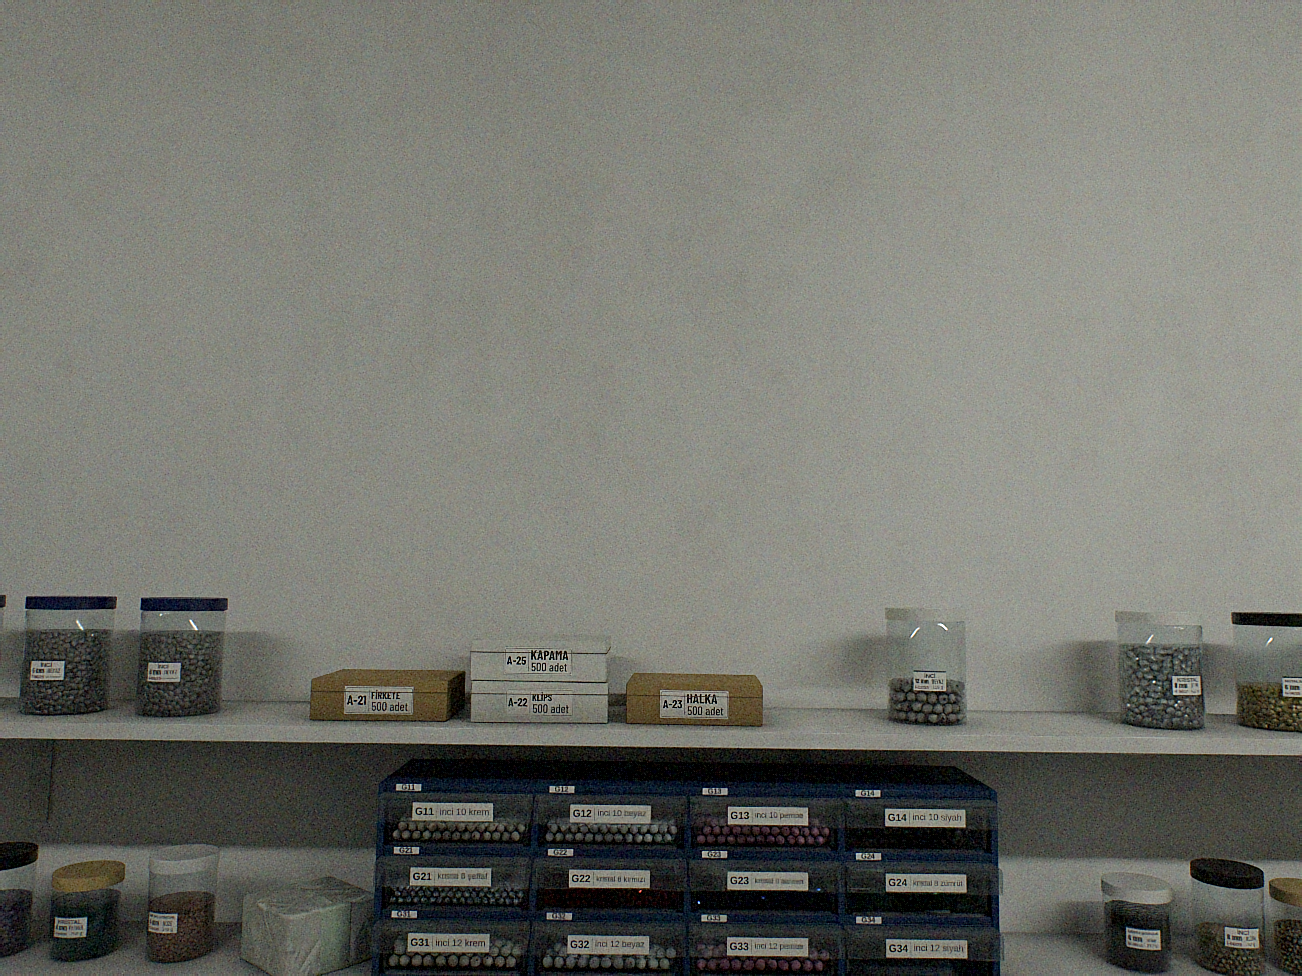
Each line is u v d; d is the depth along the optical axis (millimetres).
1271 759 1250
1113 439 1287
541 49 1333
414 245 1307
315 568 1266
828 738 1043
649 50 1333
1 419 1282
